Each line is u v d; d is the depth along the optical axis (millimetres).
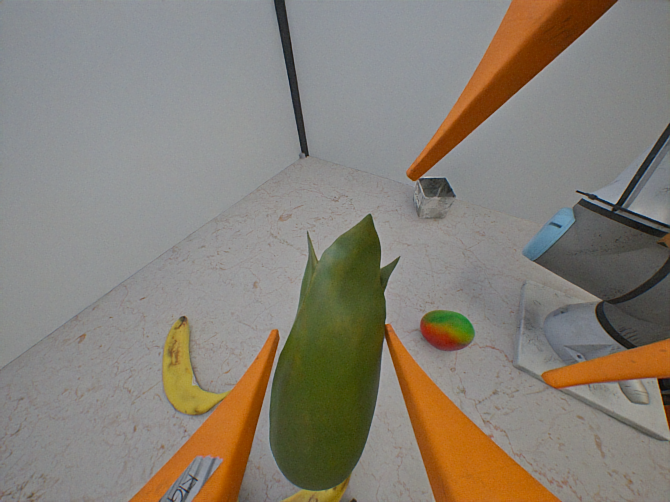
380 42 484
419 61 472
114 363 377
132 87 378
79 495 274
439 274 479
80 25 307
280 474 285
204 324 419
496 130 485
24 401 342
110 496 274
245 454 71
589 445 294
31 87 293
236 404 77
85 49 319
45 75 299
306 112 712
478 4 375
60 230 372
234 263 513
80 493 276
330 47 543
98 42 327
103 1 315
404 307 432
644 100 351
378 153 679
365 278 110
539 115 431
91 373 367
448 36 422
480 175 567
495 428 309
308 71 615
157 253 526
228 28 464
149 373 366
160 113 425
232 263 513
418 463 289
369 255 110
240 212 632
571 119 412
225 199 627
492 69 87
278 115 667
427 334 355
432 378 352
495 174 547
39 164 325
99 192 396
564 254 283
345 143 716
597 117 392
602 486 269
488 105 94
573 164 455
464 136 104
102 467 291
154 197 474
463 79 455
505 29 87
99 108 355
